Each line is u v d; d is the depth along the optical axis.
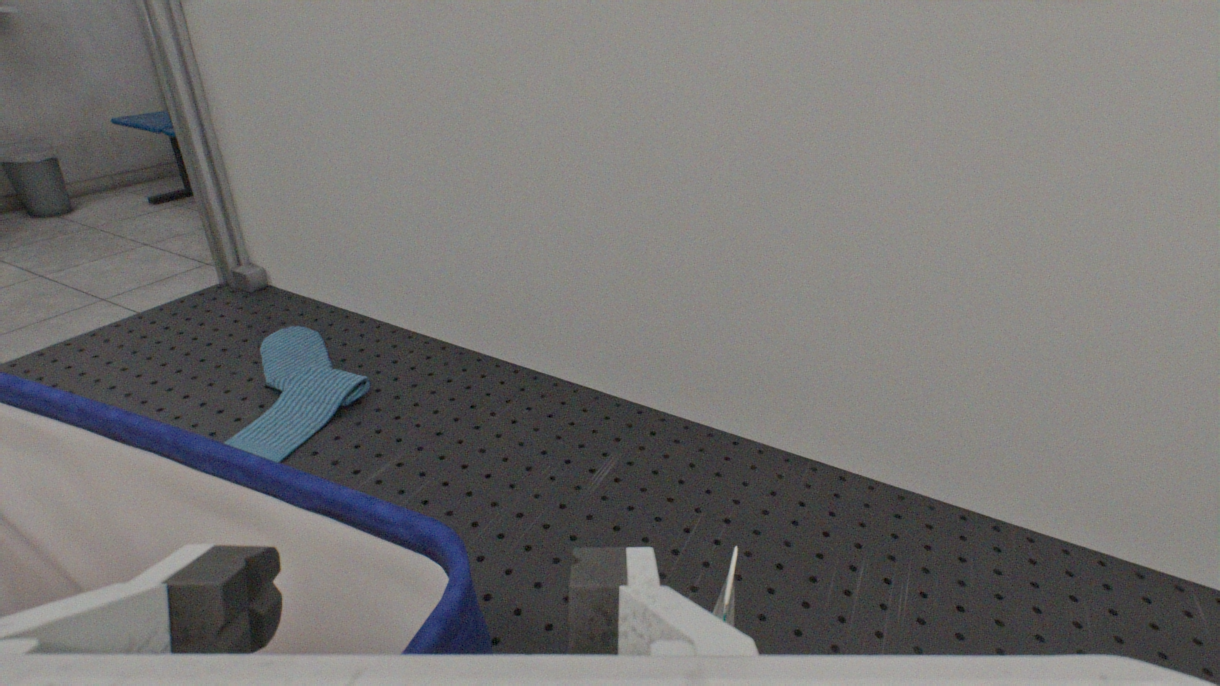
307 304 0.807
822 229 0.493
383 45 0.600
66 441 0.239
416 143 0.634
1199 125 0.371
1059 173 0.411
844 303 0.511
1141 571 0.492
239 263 0.838
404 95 0.615
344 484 0.531
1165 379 0.435
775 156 0.485
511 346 0.698
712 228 0.533
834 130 0.459
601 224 0.580
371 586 0.215
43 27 3.050
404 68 0.601
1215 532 0.463
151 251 2.777
